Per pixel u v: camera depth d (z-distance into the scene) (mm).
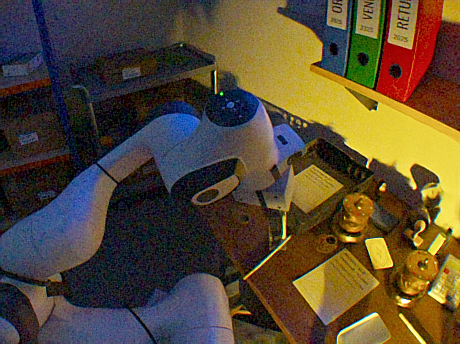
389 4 453
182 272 1298
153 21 1930
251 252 655
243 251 664
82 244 390
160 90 1824
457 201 441
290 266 583
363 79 556
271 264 606
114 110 2001
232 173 351
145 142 468
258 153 360
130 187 1768
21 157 1543
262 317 670
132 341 364
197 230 1533
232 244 693
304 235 654
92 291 1265
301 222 635
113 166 471
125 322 395
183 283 461
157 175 1833
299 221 641
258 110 345
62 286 469
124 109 2014
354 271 503
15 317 344
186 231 1542
